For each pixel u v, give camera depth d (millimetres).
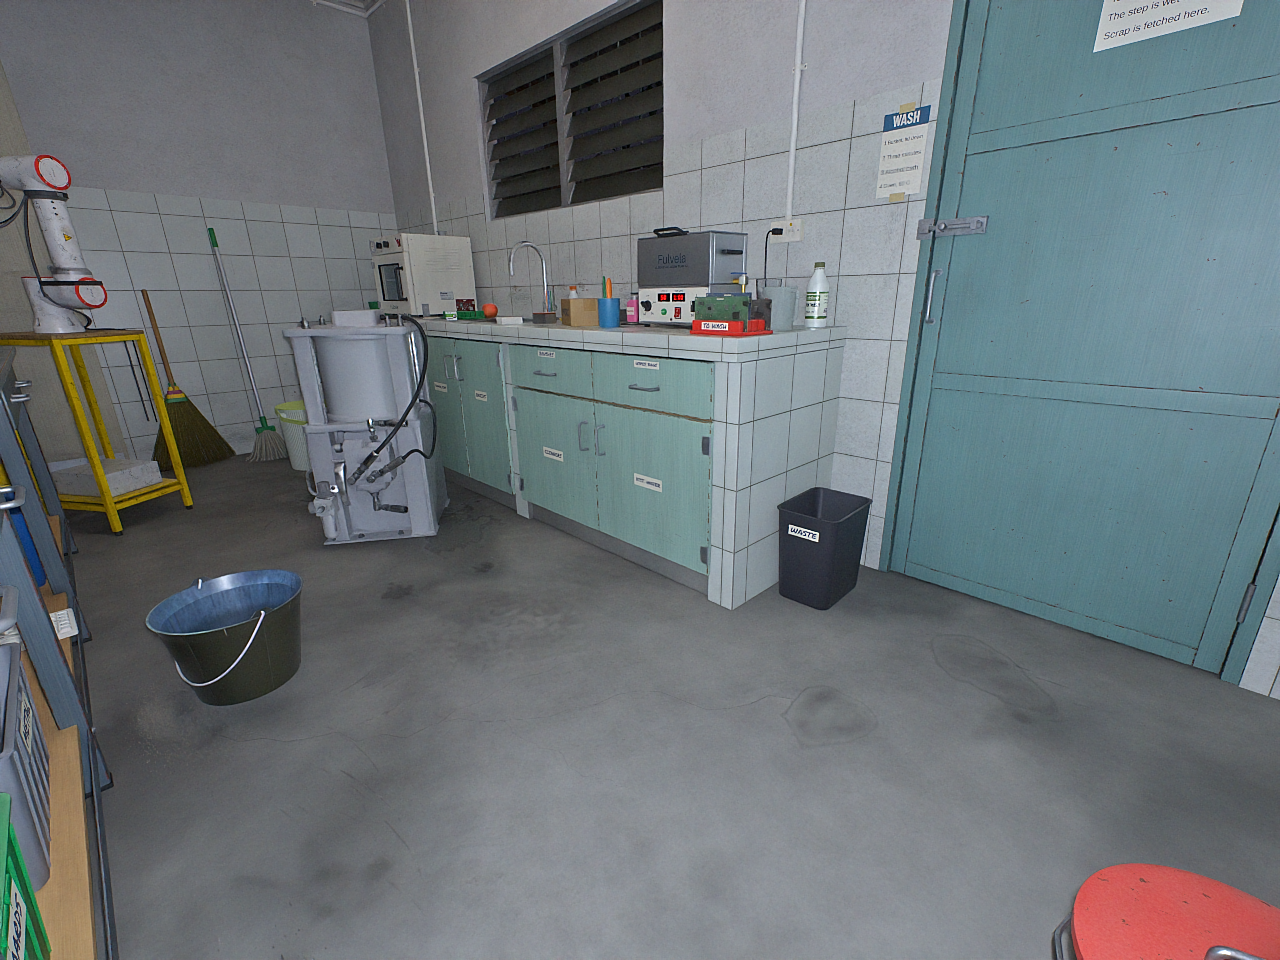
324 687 1495
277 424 3838
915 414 1852
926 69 1616
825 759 1239
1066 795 1149
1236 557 1403
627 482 1998
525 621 1776
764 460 1758
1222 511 1409
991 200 1590
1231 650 1447
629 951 889
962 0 1523
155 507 2808
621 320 2546
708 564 1816
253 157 3464
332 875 1014
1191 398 1392
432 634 1718
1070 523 1633
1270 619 1382
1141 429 1479
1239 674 1448
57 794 987
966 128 1584
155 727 1372
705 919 931
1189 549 1468
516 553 2242
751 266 2143
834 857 1028
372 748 1292
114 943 796
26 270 2776
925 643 1636
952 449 1808
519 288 3219
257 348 3672
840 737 1299
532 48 2729
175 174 3244
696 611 1815
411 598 1924
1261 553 1372
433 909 954
